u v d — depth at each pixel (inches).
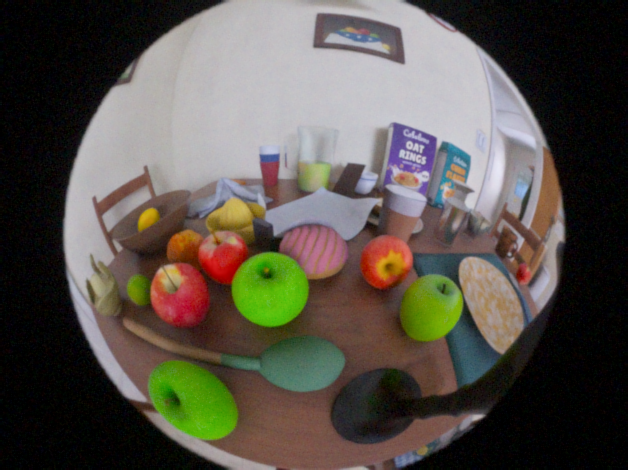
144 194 18.06
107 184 7.45
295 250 7.78
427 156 17.28
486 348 3.03
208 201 15.20
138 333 2.86
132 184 13.11
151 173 18.70
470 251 11.31
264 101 19.08
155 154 18.14
